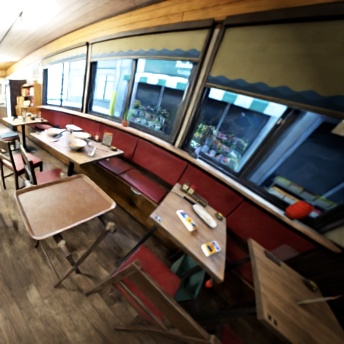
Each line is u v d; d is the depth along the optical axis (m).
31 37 1.662
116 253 1.168
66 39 1.586
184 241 0.500
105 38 1.078
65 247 0.444
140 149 1.473
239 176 0.632
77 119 2.238
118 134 1.673
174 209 0.682
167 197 0.773
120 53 1.091
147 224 1.310
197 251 0.444
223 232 0.504
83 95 1.931
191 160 0.906
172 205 0.711
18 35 1.540
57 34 1.552
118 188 1.553
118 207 1.657
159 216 0.640
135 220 1.482
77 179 0.755
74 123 2.346
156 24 0.623
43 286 0.939
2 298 0.832
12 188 1.884
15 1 0.708
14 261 1.093
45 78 2.632
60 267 1.073
